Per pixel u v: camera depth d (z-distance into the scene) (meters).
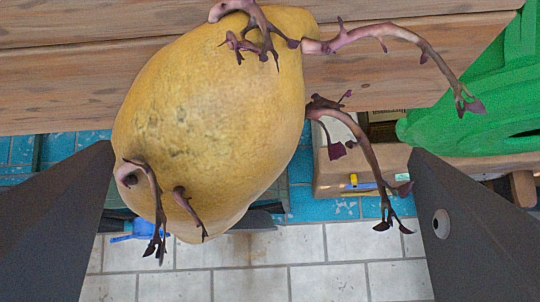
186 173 0.094
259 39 0.086
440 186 0.078
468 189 0.076
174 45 0.095
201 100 0.087
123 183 0.096
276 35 0.087
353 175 1.367
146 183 0.099
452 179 0.080
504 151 1.022
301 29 0.093
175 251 2.039
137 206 0.108
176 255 2.030
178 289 1.985
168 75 0.092
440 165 0.085
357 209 2.035
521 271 0.055
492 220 0.067
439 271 0.078
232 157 0.092
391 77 0.274
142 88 0.098
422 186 0.087
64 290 0.071
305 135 2.152
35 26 0.193
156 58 0.098
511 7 0.198
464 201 0.072
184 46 0.092
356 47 0.230
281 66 0.088
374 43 0.226
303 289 1.952
